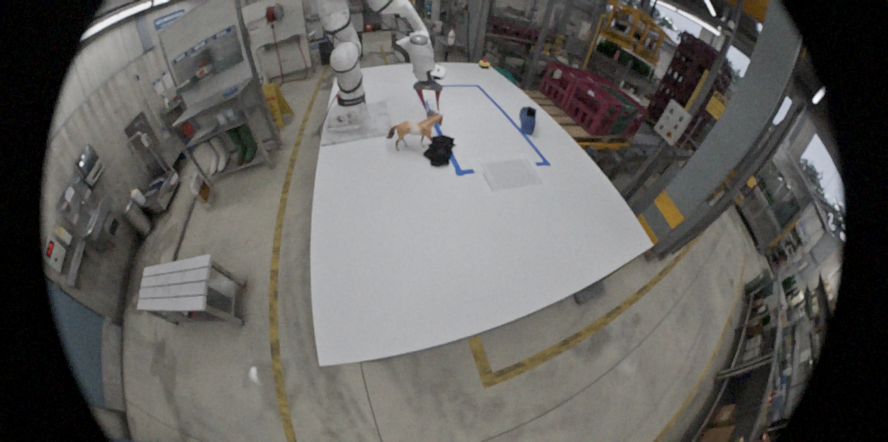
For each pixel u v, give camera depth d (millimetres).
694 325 1221
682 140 2203
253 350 1005
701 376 864
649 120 2806
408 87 1276
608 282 1530
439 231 685
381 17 6089
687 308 1345
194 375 715
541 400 1026
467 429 924
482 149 941
